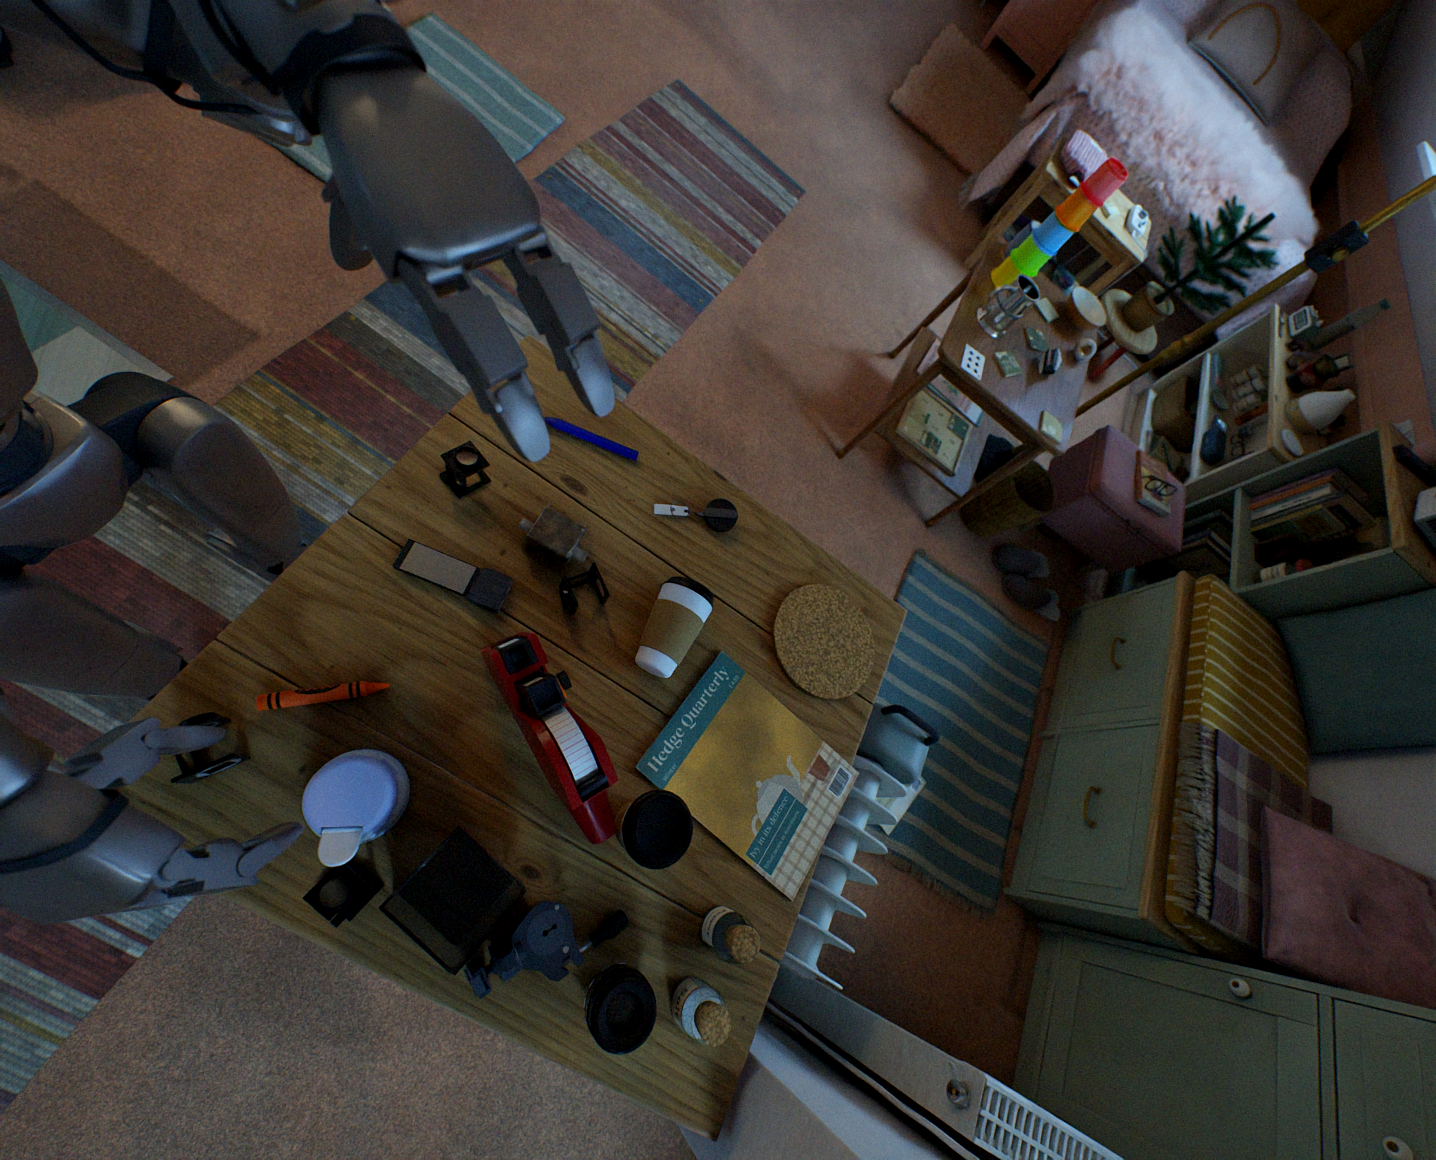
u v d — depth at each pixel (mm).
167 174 1355
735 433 1776
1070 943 1541
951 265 2528
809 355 2008
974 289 1589
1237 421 2409
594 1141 1111
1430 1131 900
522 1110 1084
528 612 615
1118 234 2234
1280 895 1238
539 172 1791
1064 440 1534
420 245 248
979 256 2508
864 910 1466
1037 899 1538
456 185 257
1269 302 2456
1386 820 1406
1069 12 3098
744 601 722
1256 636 1651
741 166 2173
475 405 664
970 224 2697
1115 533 1945
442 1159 1021
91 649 589
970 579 1978
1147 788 1462
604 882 564
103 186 1293
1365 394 2072
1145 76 2180
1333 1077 1016
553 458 681
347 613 550
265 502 710
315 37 227
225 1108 939
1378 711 1454
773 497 1757
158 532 1135
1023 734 1841
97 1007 919
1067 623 2102
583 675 618
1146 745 1534
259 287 1358
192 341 1267
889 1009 1413
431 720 550
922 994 1457
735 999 578
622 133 1980
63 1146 864
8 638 518
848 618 768
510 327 1580
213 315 1300
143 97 1389
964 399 1961
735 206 2090
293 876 476
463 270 270
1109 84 2181
